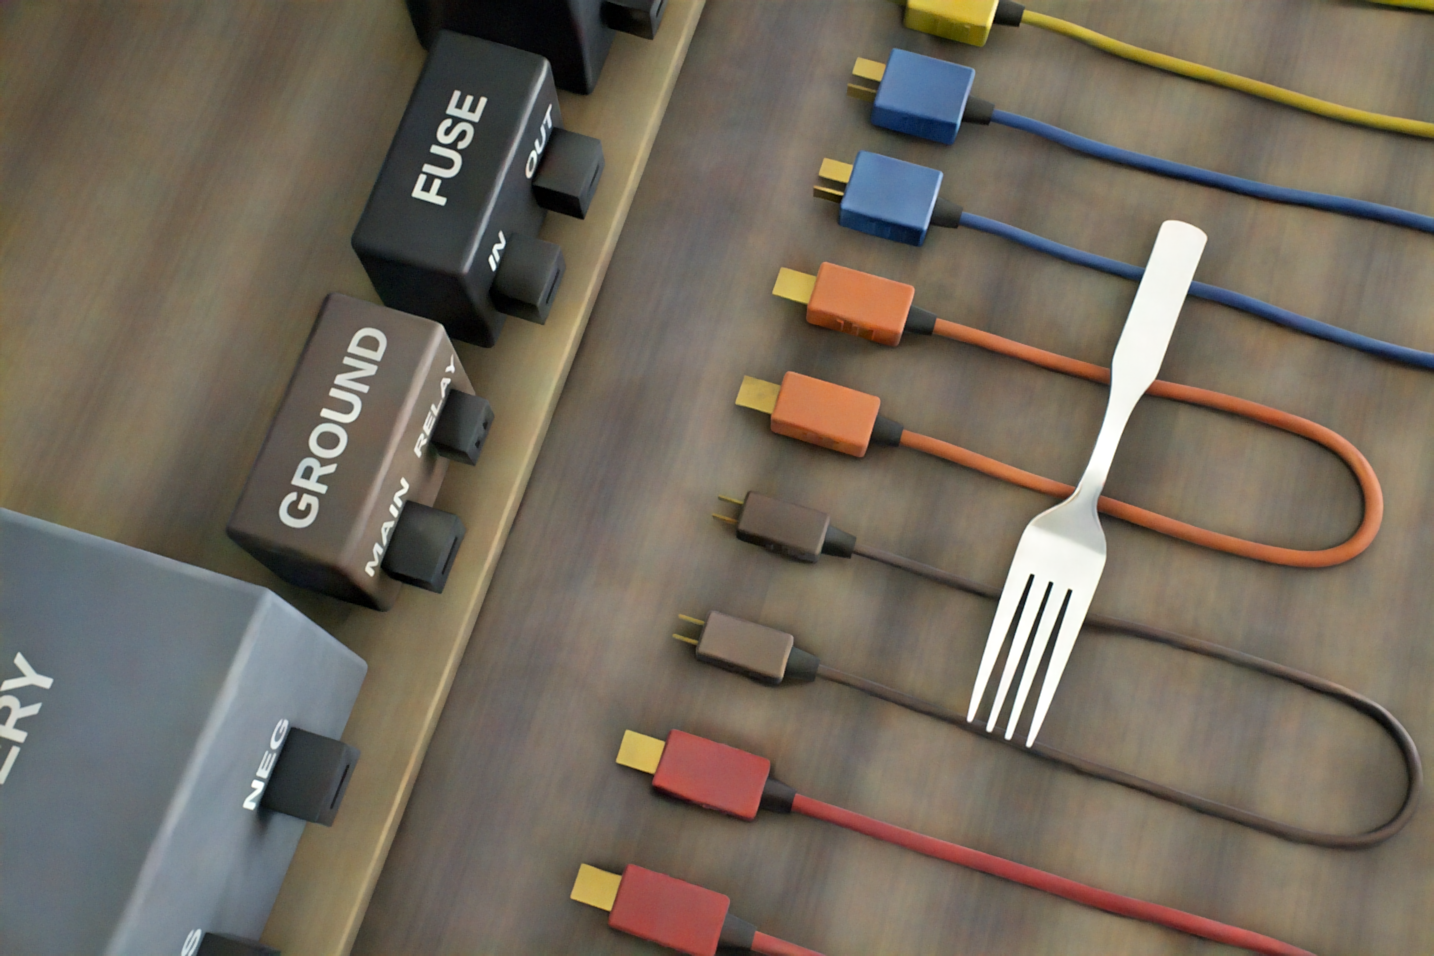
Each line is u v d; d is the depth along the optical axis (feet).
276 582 1.449
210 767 1.111
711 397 1.543
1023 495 1.509
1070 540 1.476
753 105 1.644
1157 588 1.479
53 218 1.566
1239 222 1.595
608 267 1.588
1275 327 1.560
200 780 1.100
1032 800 1.420
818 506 1.507
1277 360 1.549
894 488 1.512
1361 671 1.454
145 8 1.639
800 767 1.430
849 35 1.669
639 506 1.509
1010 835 1.410
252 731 1.171
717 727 1.442
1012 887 1.397
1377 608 1.472
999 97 1.643
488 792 1.426
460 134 1.389
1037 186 1.611
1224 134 1.626
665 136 1.634
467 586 1.446
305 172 1.580
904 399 1.540
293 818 1.333
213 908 1.208
